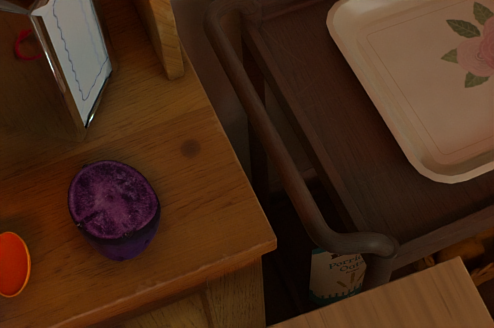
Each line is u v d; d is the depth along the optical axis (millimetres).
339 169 897
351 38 987
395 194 877
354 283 1377
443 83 947
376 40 986
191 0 1061
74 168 715
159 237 675
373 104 940
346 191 857
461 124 916
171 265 661
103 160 688
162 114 740
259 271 746
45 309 646
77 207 655
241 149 1439
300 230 1505
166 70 747
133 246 645
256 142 1243
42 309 646
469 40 980
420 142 906
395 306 602
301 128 903
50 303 648
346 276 1343
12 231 685
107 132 733
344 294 1392
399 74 957
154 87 757
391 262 818
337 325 597
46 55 615
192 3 1066
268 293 1576
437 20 999
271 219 1520
